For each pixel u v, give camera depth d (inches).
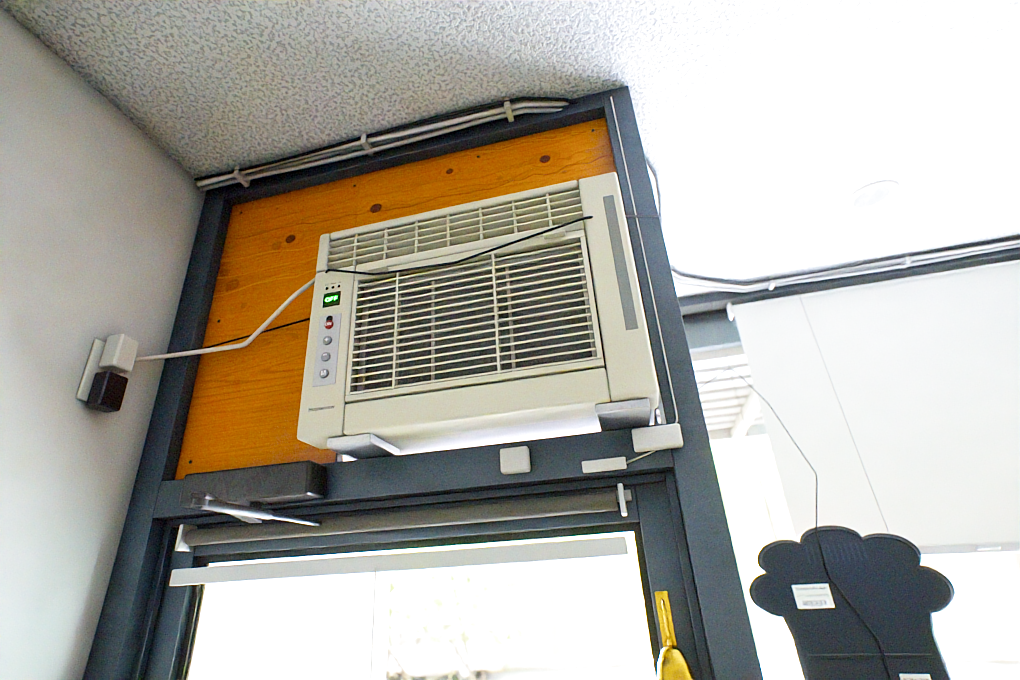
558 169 43.49
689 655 28.20
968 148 52.71
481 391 31.10
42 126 37.32
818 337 70.24
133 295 42.15
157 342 43.68
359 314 35.67
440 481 33.74
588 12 38.23
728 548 28.19
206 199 51.49
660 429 30.83
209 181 50.14
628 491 32.01
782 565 57.57
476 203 37.17
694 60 42.15
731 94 45.26
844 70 43.76
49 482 34.02
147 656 35.52
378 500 35.61
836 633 54.02
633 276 31.75
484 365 31.72
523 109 44.49
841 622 54.29
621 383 29.19
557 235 34.01
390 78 42.23
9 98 35.57
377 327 36.34
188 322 45.18
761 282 73.08
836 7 38.95
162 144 46.97
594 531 32.53
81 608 34.78
